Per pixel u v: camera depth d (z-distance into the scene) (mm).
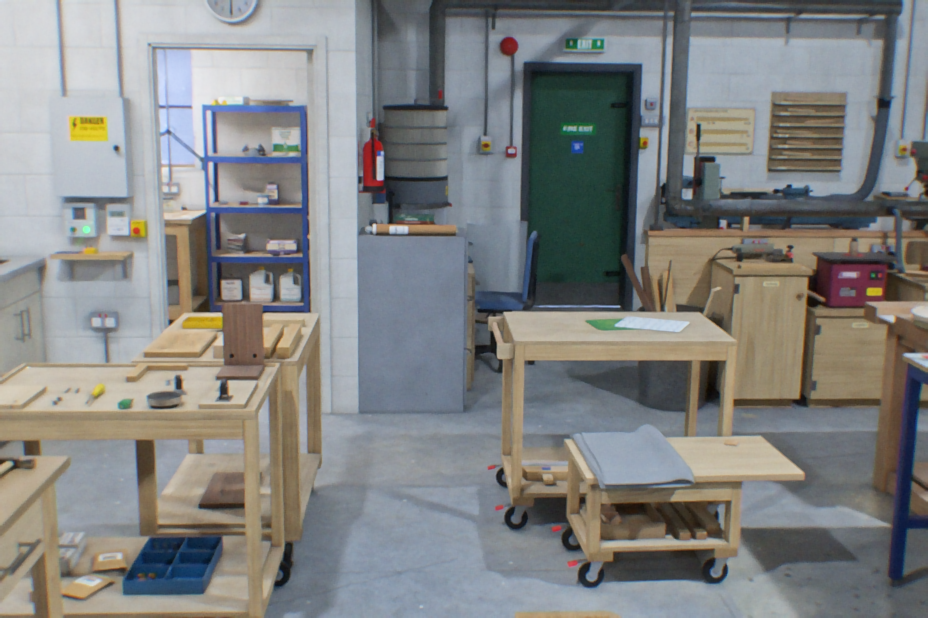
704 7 8520
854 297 6216
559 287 9364
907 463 3875
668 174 6470
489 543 4323
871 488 4999
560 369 7180
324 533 4404
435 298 6010
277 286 9076
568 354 4288
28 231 5834
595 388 6708
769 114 8985
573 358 4293
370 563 4123
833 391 6248
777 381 6221
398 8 8683
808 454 5478
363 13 6556
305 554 4198
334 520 4543
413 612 3730
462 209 9021
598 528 3847
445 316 6033
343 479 5038
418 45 8746
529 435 5740
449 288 6003
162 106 8823
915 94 9008
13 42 5641
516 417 4329
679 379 6175
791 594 3901
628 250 9150
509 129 8910
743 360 6187
